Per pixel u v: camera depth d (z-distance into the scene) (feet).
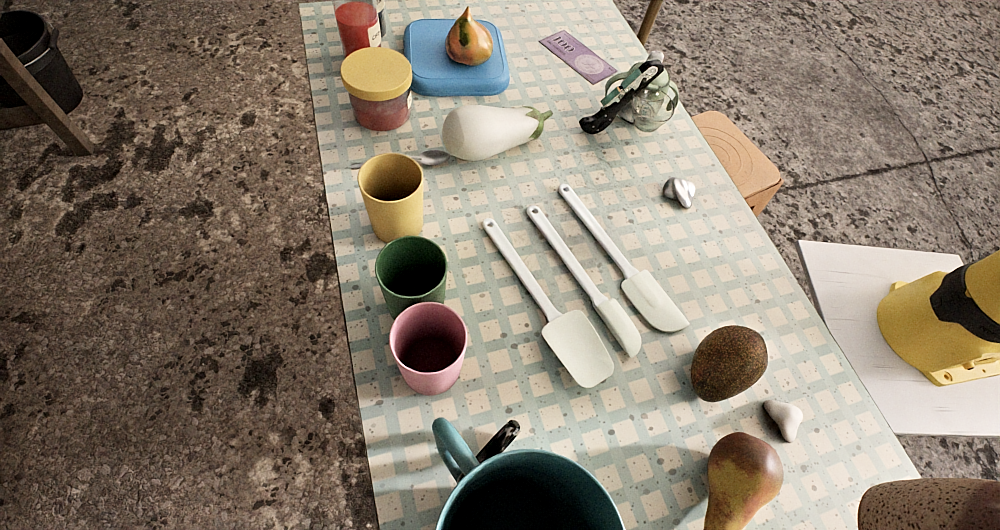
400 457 1.546
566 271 1.968
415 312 1.516
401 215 1.751
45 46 4.482
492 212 2.073
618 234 2.092
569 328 1.786
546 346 1.796
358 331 1.741
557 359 1.775
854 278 2.625
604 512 1.027
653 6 4.778
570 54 2.675
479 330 1.797
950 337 2.196
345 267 1.862
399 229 1.833
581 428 1.659
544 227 2.031
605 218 2.128
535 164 2.239
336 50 2.481
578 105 2.477
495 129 2.031
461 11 2.770
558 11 2.881
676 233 2.133
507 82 2.449
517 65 2.582
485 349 1.763
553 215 2.103
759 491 1.432
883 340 2.445
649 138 2.416
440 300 1.653
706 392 1.678
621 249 2.055
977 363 2.391
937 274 2.354
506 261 1.959
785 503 1.609
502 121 2.060
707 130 3.911
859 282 2.615
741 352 1.606
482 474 1.143
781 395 1.804
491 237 1.980
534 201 2.129
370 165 1.767
